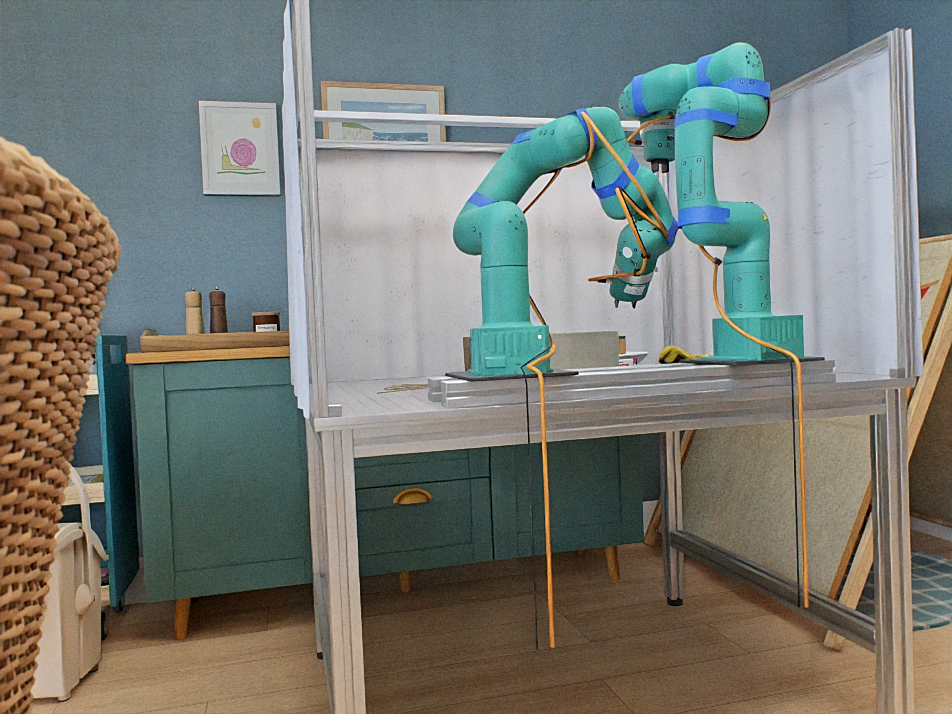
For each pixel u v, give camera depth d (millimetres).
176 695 1713
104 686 1773
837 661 1742
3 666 487
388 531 2127
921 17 2658
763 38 2900
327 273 1925
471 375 1174
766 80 2906
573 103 2705
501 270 1184
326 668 1330
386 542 2126
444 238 2000
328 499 1079
